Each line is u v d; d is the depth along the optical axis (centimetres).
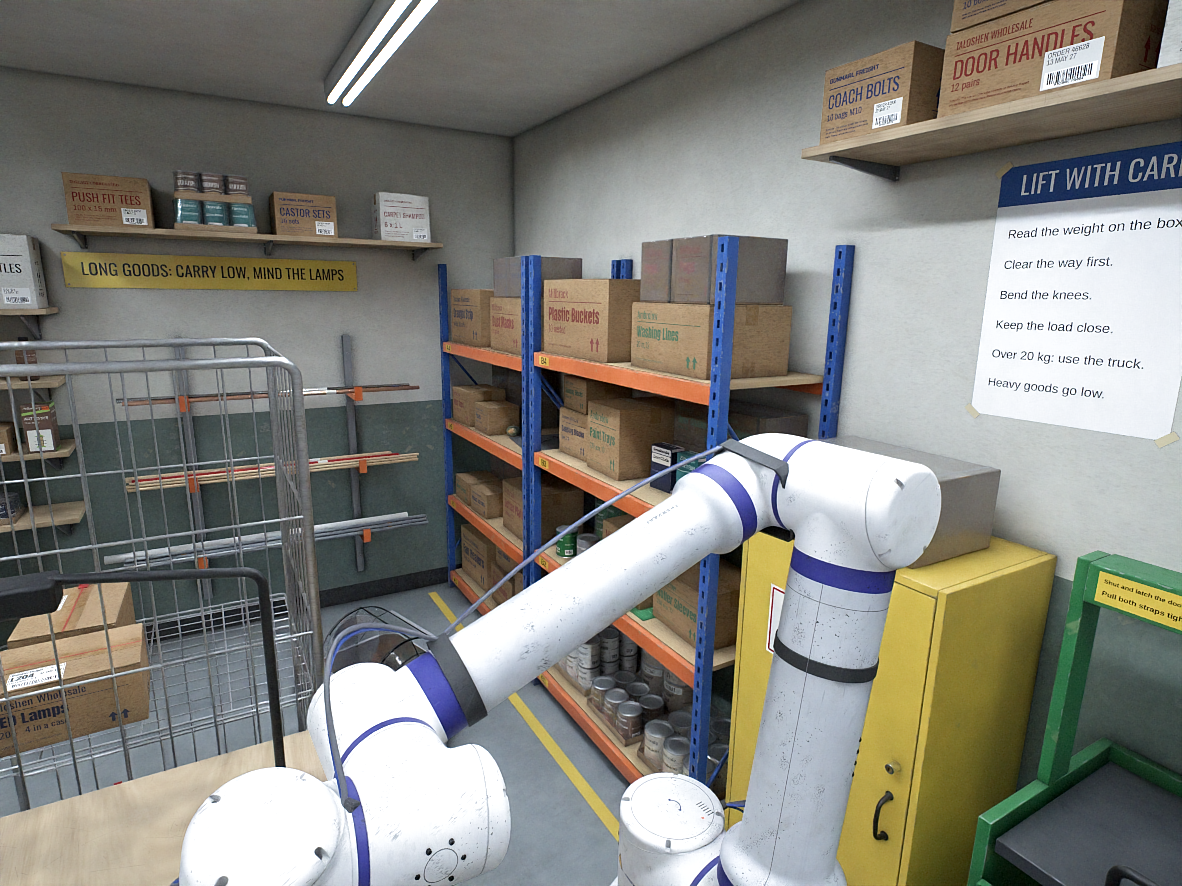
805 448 81.4
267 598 118.2
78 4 218.9
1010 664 158.3
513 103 326.4
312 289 359.2
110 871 115.2
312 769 140.4
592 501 355.8
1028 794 136.3
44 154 295.0
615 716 269.8
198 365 141.3
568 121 339.6
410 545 415.8
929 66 152.6
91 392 320.1
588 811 243.4
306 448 155.6
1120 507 147.7
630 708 265.5
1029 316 160.1
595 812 242.9
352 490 388.1
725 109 242.0
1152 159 137.0
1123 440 146.1
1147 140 137.5
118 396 325.8
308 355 365.0
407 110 341.9
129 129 308.0
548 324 278.6
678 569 78.9
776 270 204.8
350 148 355.4
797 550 79.4
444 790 53.0
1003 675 157.6
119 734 281.5
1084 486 153.5
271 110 334.2
